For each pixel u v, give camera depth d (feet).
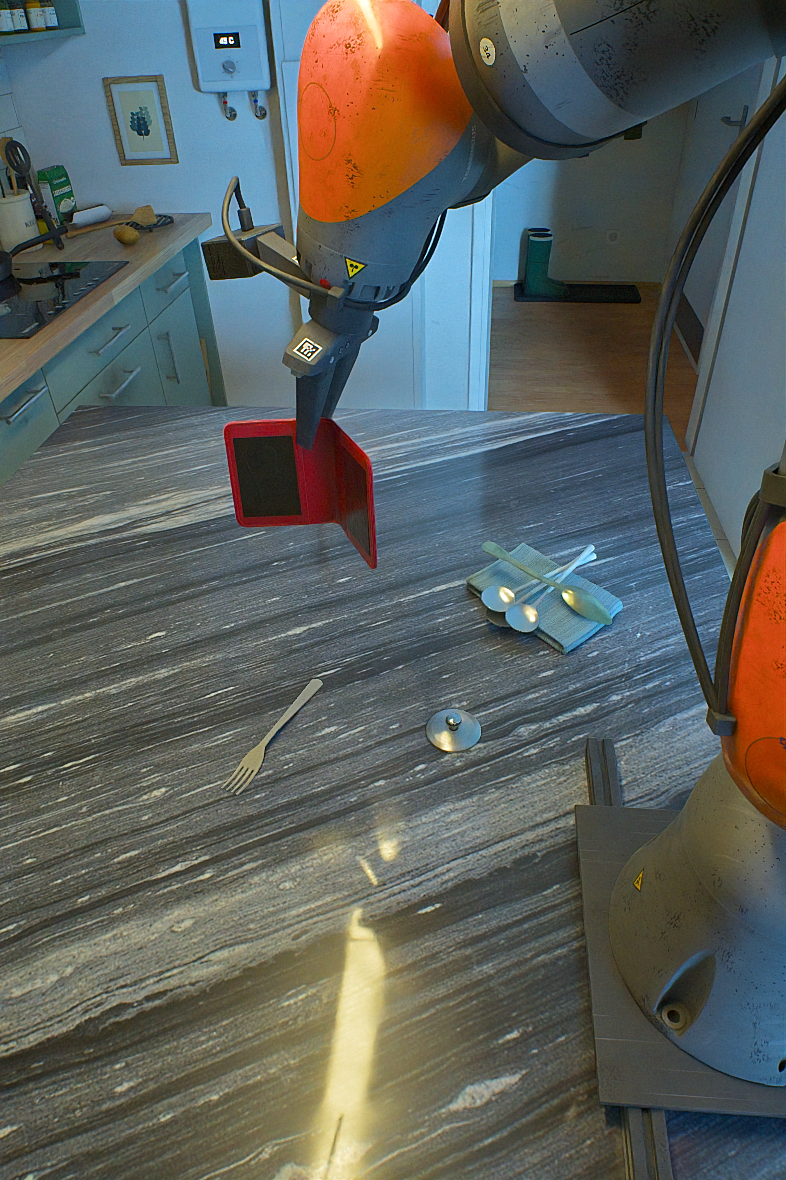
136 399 7.294
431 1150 1.963
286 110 7.354
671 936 1.998
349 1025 2.218
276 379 9.805
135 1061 2.150
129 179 8.440
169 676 3.375
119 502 4.527
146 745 3.071
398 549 4.071
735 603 1.330
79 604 3.787
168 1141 1.992
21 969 2.365
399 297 2.079
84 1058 2.158
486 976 2.318
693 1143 1.951
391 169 1.728
